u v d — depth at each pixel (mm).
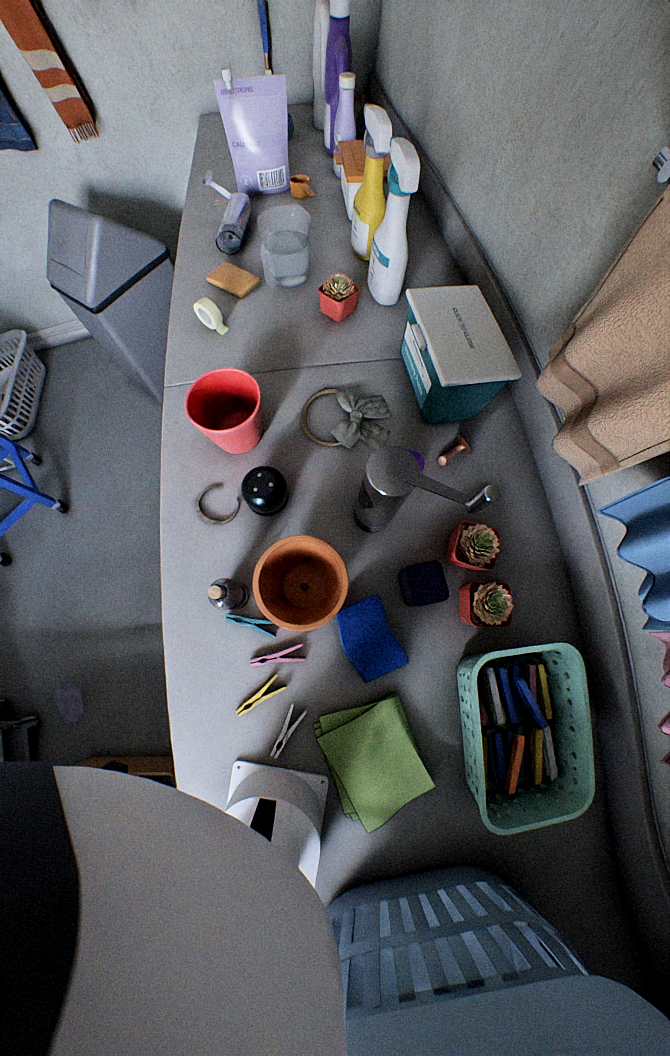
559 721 383
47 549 1394
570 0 298
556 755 381
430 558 476
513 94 371
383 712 410
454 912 346
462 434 527
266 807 67
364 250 607
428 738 415
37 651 1277
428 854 374
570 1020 176
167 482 505
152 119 856
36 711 1211
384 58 738
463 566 458
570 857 365
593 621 421
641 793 328
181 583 466
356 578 469
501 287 532
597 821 376
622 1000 183
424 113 606
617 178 273
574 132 304
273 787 353
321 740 399
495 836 378
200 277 622
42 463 1505
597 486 410
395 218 453
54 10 689
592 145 289
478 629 451
